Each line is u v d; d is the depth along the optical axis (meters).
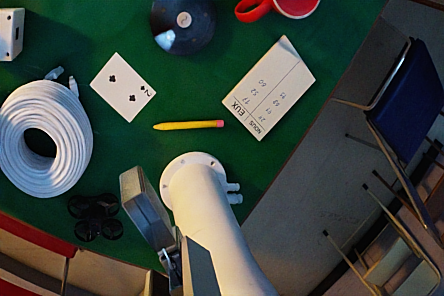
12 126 0.348
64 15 0.356
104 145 0.467
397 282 1.780
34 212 0.480
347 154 1.680
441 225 1.669
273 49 0.467
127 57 0.415
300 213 1.789
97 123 0.447
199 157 0.518
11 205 0.458
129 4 0.380
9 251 1.315
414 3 1.329
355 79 1.448
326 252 2.110
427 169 1.851
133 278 1.652
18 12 0.302
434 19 1.421
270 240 1.824
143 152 0.494
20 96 0.339
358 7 0.478
